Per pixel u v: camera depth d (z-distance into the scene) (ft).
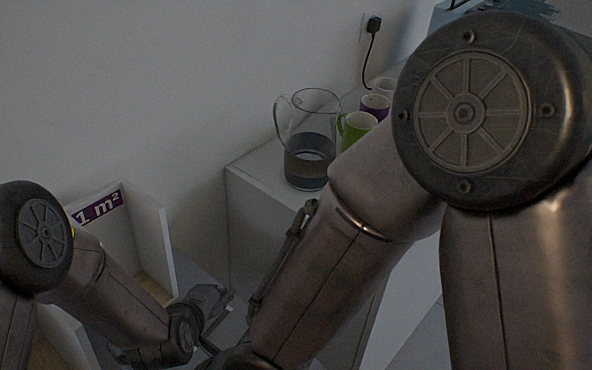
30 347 1.143
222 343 2.783
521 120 0.647
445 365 5.522
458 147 0.724
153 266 2.932
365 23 4.263
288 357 1.220
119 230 2.772
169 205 3.352
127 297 1.684
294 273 1.105
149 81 2.690
